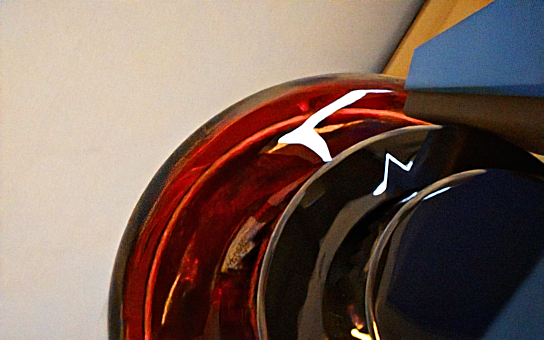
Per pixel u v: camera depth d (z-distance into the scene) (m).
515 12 0.079
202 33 0.404
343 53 0.476
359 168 0.089
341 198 0.089
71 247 0.424
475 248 0.077
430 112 0.099
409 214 0.077
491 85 0.081
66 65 0.366
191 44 0.403
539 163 0.090
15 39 0.344
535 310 0.076
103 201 0.421
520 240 0.077
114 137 0.404
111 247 0.442
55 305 0.439
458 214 0.077
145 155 0.422
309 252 0.088
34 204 0.395
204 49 0.410
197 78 0.417
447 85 0.092
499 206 0.077
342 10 0.456
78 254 0.430
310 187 0.089
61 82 0.369
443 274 0.076
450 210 0.077
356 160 0.089
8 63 0.347
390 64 0.493
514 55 0.077
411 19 0.498
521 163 0.090
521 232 0.077
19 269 0.410
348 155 0.089
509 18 0.080
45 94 0.367
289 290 0.088
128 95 0.396
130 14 0.372
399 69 0.491
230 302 0.104
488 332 0.076
